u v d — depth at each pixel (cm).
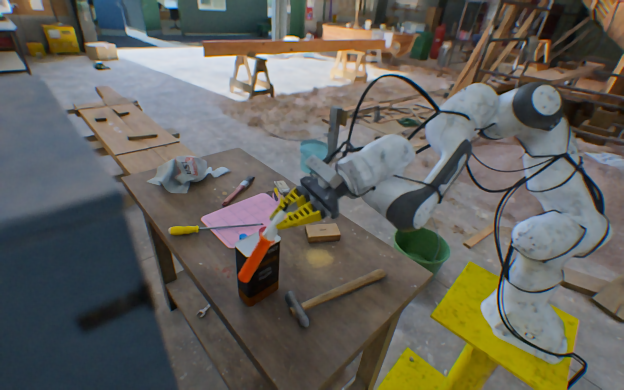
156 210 116.6
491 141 453.5
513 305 84.8
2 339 22.8
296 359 72.4
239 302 84.6
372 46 749.3
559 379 78.4
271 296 87.1
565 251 69.4
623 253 244.3
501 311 87.2
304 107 522.5
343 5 1320.0
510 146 404.3
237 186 135.8
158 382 36.9
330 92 636.3
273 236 60.0
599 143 480.0
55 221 21.8
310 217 58.4
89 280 25.4
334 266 99.0
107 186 24.2
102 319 27.7
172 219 112.8
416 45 1151.5
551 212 78.7
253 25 1441.7
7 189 22.9
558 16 1850.2
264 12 1450.7
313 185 62.8
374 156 63.1
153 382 36.3
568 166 71.3
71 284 24.5
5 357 23.5
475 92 71.6
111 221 24.5
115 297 27.8
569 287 214.5
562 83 644.7
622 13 643.1
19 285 22.0
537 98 66.1
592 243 71.7
